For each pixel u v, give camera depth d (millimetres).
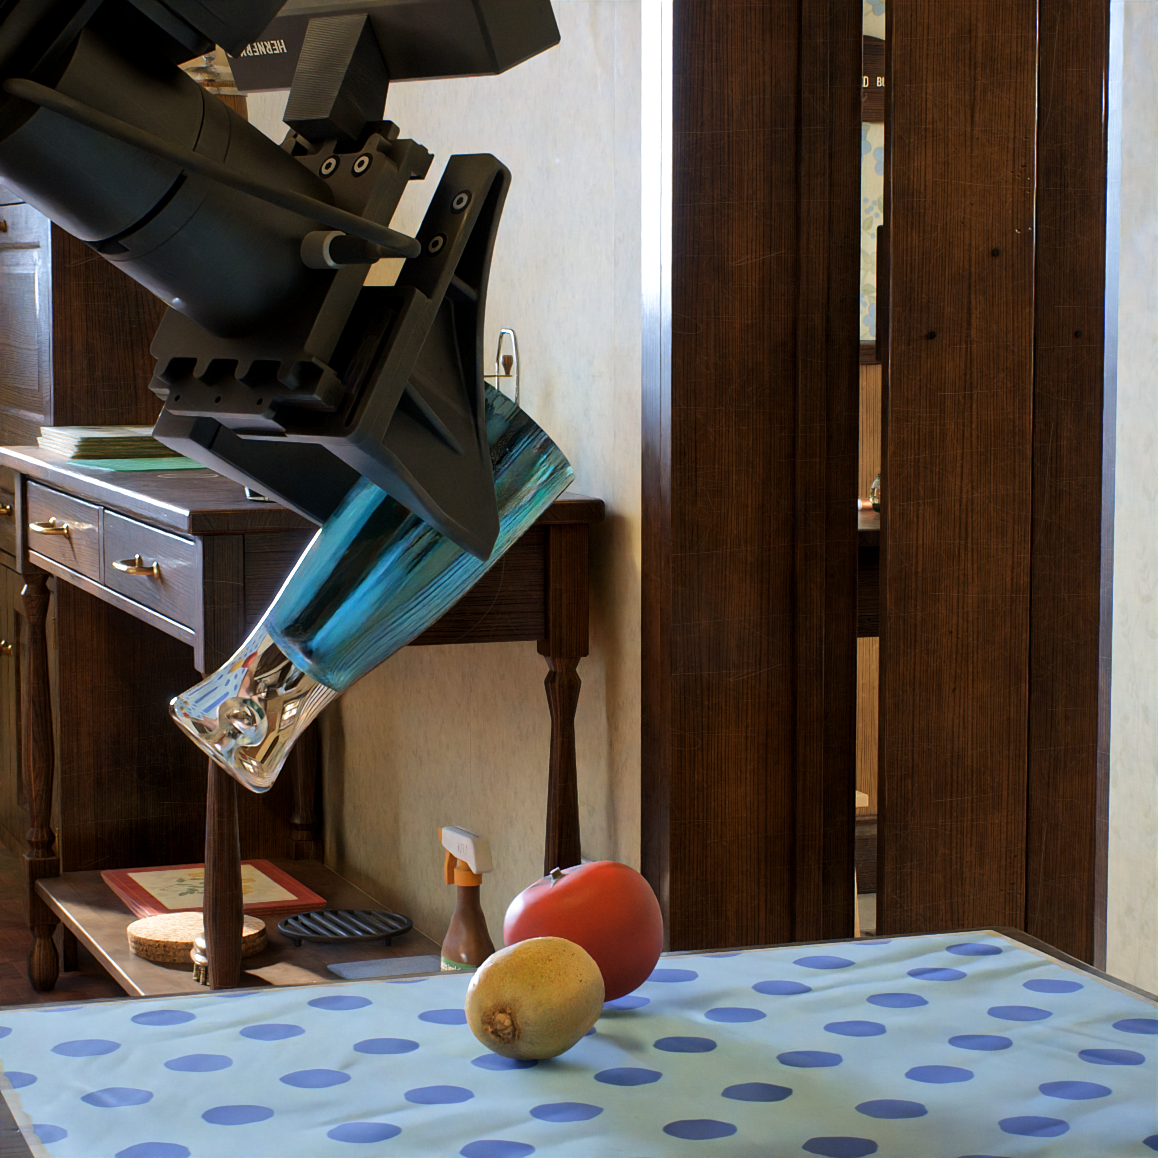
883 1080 1096
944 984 1243
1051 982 1247
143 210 842
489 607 3378
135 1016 1190
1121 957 2355
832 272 3267
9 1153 1008
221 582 3254
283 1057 1128
